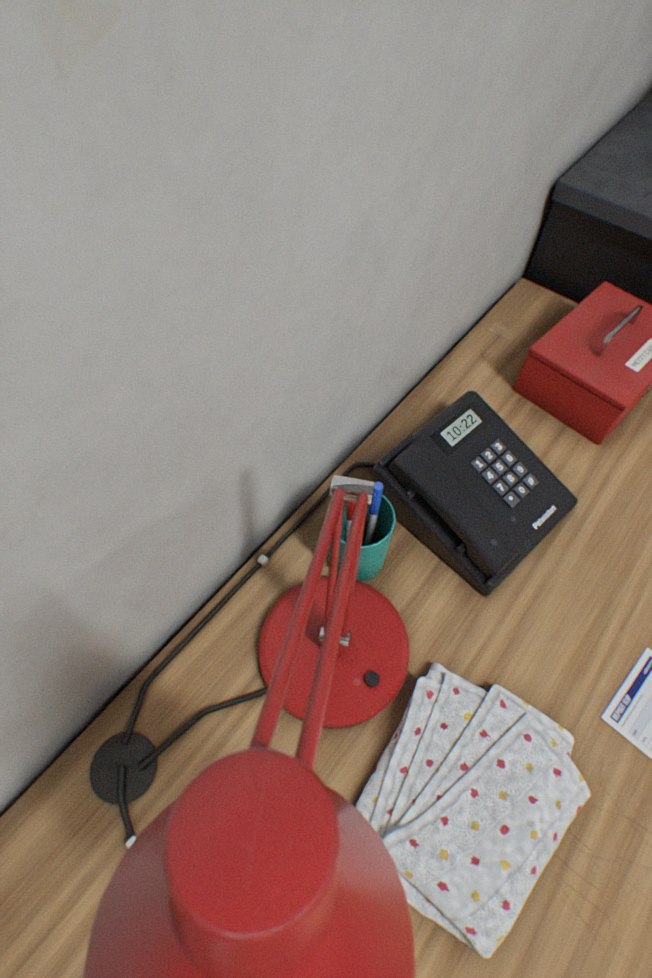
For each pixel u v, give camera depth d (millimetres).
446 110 499
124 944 196
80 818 546
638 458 778
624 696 609
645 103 962
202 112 303
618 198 812
